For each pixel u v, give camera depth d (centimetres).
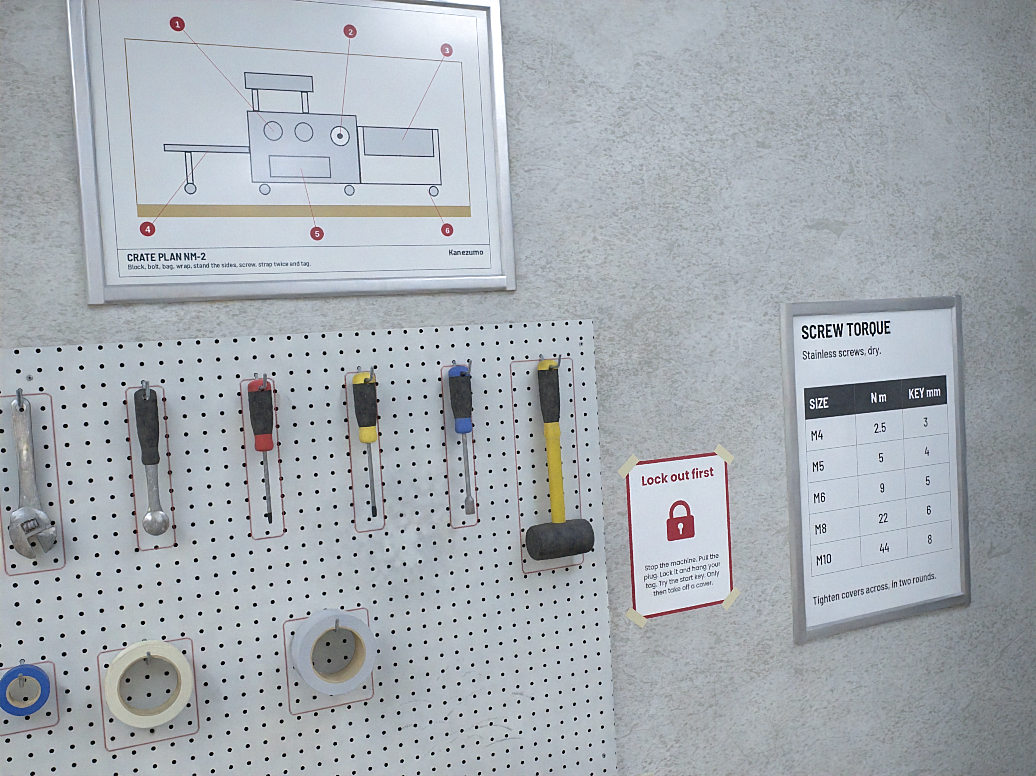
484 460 156.4
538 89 161.8
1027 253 212.6
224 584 139.7
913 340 198.2
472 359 155.2
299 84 144.7
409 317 153.2
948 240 202.4
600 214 167.3
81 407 131.3
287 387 142.9
